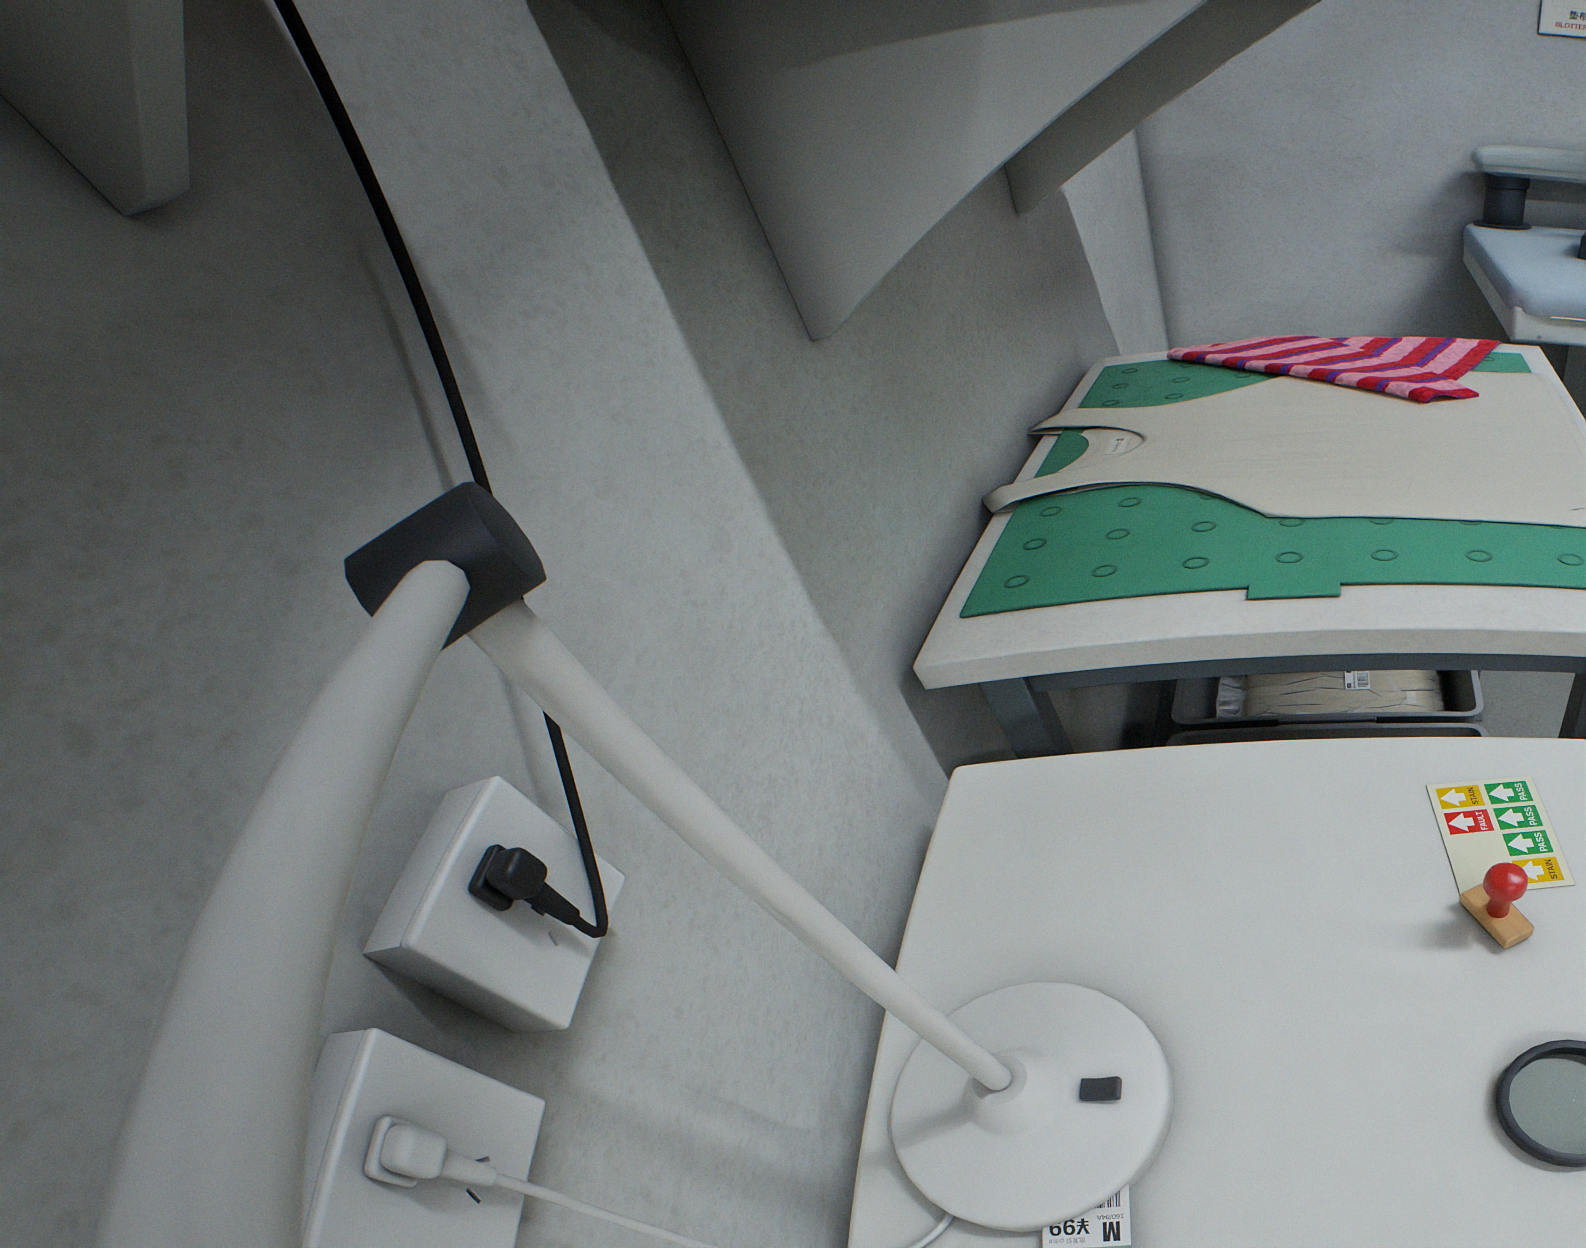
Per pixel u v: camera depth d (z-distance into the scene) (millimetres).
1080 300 781
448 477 167
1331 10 603
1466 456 677
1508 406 737
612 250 183
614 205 170
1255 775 583
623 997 329
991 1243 451
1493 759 593
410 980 207
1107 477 658
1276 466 663
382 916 190
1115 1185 449
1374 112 791
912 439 511
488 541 94
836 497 437
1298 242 1057
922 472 541
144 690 93
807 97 193
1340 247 1074
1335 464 665
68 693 74
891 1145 471
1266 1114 484
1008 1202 440
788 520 394
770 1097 452
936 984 514
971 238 482
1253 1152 475
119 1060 100
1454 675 1355
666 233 205
